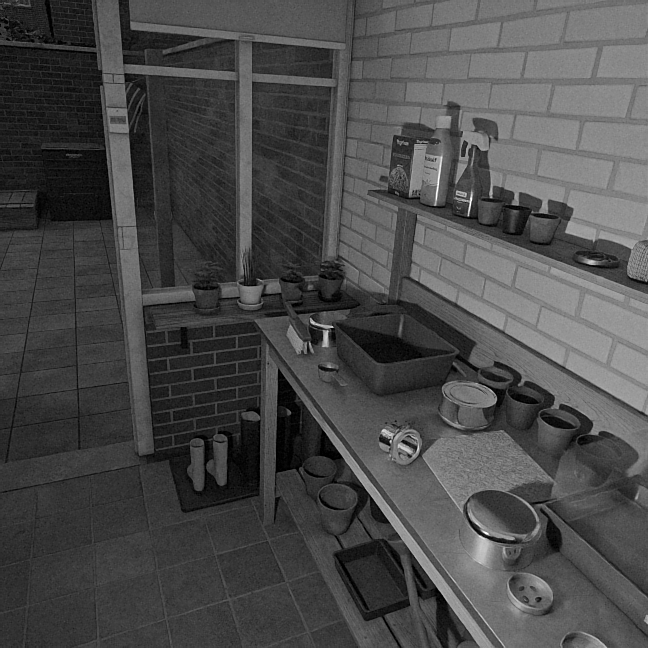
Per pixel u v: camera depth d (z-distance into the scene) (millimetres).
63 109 6751
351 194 2334
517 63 1390
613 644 807
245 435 2229
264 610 1802
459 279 1705
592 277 1059
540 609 841
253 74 2087
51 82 6596
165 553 1997
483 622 835
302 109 2727
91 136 6983
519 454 1228
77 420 2741
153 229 6405
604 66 1168
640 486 1063
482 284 1608
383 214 2099
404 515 1033
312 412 1522
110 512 2171
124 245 2124
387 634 1526
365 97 2128
